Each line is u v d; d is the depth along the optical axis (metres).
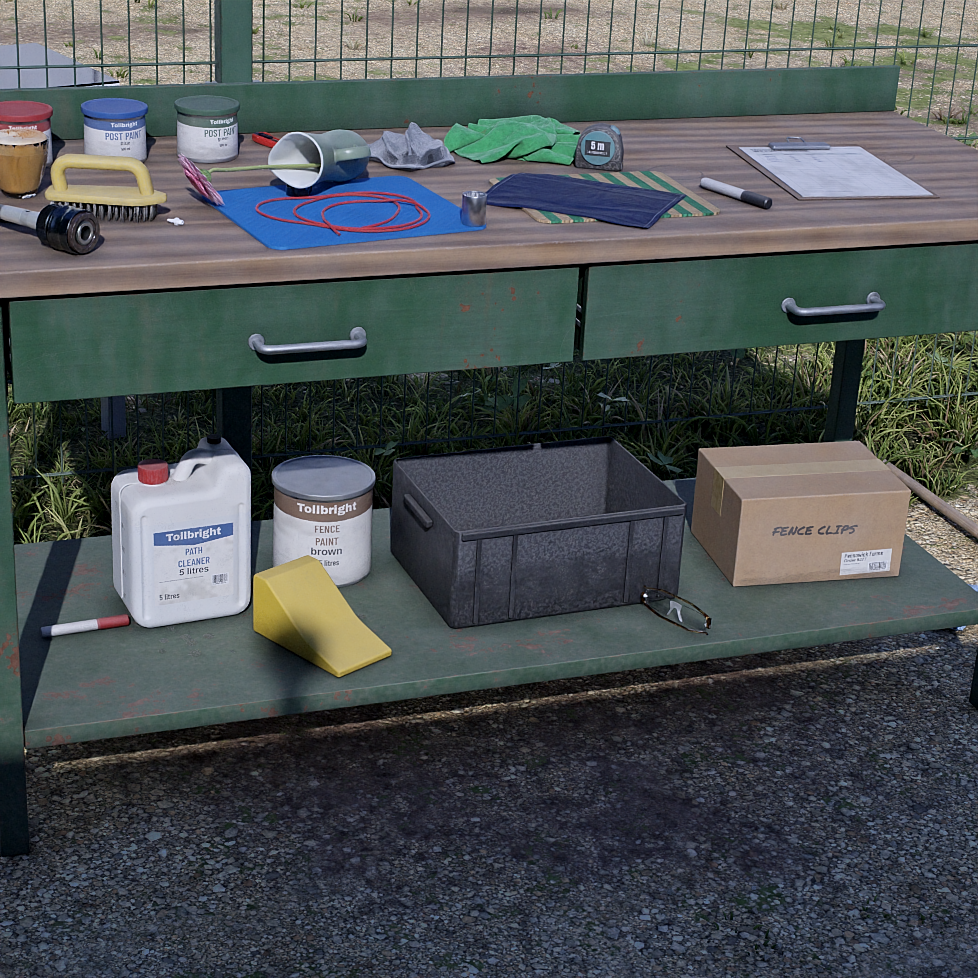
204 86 3.151
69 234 2.550
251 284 2.642
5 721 2.783
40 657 3.000
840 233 2.888
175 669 2.987
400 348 2.742
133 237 2.662
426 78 3.272
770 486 3.324
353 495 3.202
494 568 3.125
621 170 3.103
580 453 3.455
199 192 2.798
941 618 3.286
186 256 2.597
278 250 2.641
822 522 3.323
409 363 2.755
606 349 2.850
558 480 3.460
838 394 3.751
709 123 3.427
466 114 3.316
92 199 2.707
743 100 3.476
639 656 3.111
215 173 2.976
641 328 2.856
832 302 2.946
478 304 2.755
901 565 3.443
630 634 3.161
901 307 2.991
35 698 2.889
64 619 3.114
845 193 3.030
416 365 2.760
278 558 3.271
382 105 3.261
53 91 3.076
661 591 3.258
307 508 3.198
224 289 2.623
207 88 3.154
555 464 3.445
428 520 3.162
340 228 2.720
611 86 3.383
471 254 2.706
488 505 3.427
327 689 2.955
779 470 3.388
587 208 2.877
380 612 3.188
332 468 3.289
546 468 3.441
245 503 3.076
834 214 2.936
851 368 3.731
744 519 3.285
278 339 2.676
